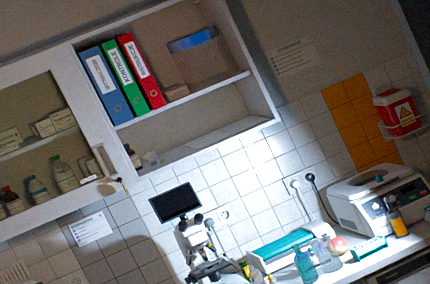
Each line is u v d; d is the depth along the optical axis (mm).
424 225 4168
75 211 4278
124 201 4329
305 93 4508
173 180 4377
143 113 4010
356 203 4198
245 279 4223
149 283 4388
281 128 4484
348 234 4409
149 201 4075
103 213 4310
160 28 4296
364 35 4558
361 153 4594
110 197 4312
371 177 4493
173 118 4343
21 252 4234
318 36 4502
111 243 4330
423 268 4077
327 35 4512
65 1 4201
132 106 4000
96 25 4243
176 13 4308
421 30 2551
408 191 4227
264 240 4508
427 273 4072
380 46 4582
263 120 4184
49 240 4260
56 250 4271
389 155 4630
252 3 4410
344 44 4537
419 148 4667
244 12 4404
